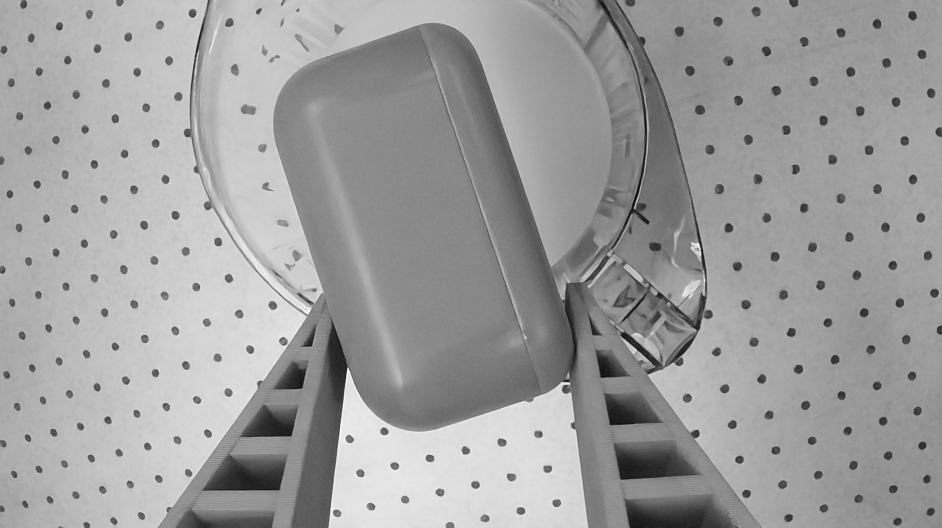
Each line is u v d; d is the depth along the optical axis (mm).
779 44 434
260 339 486
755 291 453
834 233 444
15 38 478
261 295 482
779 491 466
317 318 144
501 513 484
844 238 455
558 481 478
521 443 477
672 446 117
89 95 478
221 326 487
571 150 323
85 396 503
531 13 318
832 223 443
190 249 483
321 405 129
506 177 128
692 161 447
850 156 438
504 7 319
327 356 136
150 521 510
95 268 491
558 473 477
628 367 129
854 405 455
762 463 464
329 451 133
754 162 444
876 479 459
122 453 512
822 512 465
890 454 459
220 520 111
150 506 508
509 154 130
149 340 493
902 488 458
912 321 445
